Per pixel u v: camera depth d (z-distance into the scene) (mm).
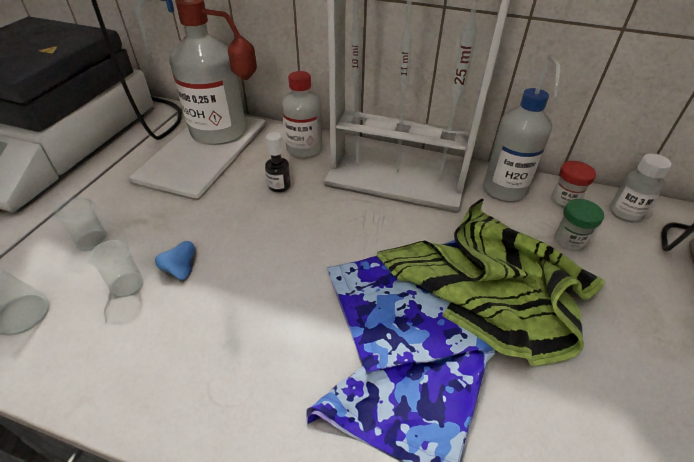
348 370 490
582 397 472
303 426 446
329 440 437
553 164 747
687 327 537
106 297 556
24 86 627
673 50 584
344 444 434
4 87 621
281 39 755
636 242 640
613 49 605
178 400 463
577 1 582
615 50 605
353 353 505
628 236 648
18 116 654
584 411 461
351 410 450
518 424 451
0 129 678
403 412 454
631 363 502
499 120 726
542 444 437
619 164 710
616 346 517
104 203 683
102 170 743
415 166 744
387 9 666
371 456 427
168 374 484
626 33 588
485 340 498
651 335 528
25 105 637
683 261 615
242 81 840
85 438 434
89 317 535
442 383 475
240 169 750
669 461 427
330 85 634
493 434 443
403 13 663
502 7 503
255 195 702
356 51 602
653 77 612
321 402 448
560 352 503
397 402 461
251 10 738
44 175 684
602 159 714
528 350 481
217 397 466
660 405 467
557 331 523
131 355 499
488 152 772
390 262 583
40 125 665
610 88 639
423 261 587
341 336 521
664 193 718
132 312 541
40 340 511
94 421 446
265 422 448
